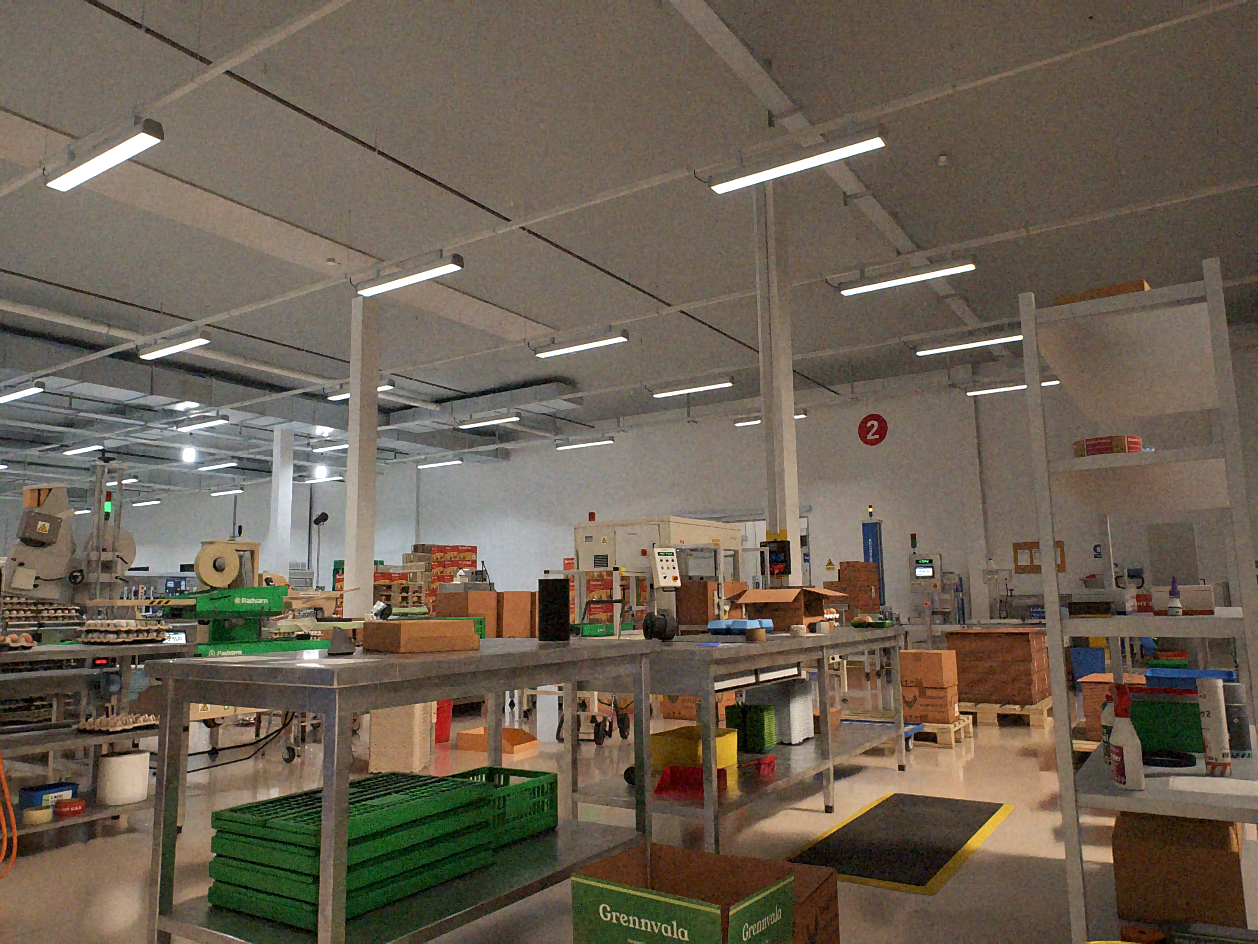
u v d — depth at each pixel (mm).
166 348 12427
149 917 2131
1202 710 2259
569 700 3539
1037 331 2237
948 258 9966
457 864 2348
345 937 1946
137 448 24968
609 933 1961
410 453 26861
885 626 5062
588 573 10892
